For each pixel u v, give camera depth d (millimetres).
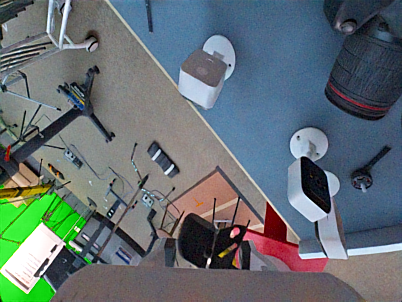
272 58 256
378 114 180
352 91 180
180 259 3851
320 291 107
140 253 4542
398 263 1497
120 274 117
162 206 2806
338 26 154
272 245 652
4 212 4714
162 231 2341
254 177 396
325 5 192
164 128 1818
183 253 160
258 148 351
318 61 235
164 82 1510
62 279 2403
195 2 259
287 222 430
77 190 4332
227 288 109
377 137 254
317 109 267
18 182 4693
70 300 101
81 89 1740
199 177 2011
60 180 4492
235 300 102
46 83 2299
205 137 1652
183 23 282
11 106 3224
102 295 104
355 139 267
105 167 2925
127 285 110
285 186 373
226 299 102
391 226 320
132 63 1542
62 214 5458
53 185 2481
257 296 104
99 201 4058
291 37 234
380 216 318
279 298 103
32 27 1829
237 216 2102
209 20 264
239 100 313
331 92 202
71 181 4142
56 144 3293
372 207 315
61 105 2442
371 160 274
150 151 2039
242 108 319
